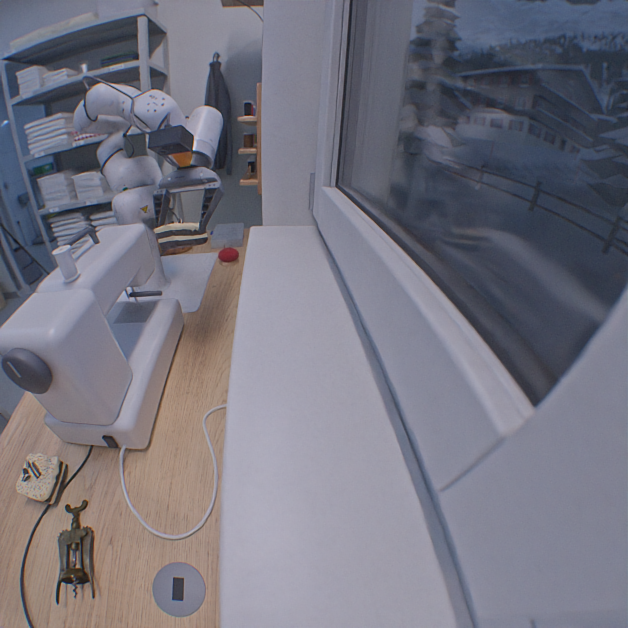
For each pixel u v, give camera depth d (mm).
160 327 526
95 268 336
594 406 55
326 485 182
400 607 112
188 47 1158
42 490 267
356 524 158
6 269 1792
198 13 1023
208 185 440
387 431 219
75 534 251
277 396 245
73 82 889
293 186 563
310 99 449
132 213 612
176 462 389
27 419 391
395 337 203
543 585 54
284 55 387
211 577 261
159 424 441
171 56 1173
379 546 146
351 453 203
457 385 128
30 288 2112
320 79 424
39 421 395
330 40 303
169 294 773
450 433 132
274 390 250
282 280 411
